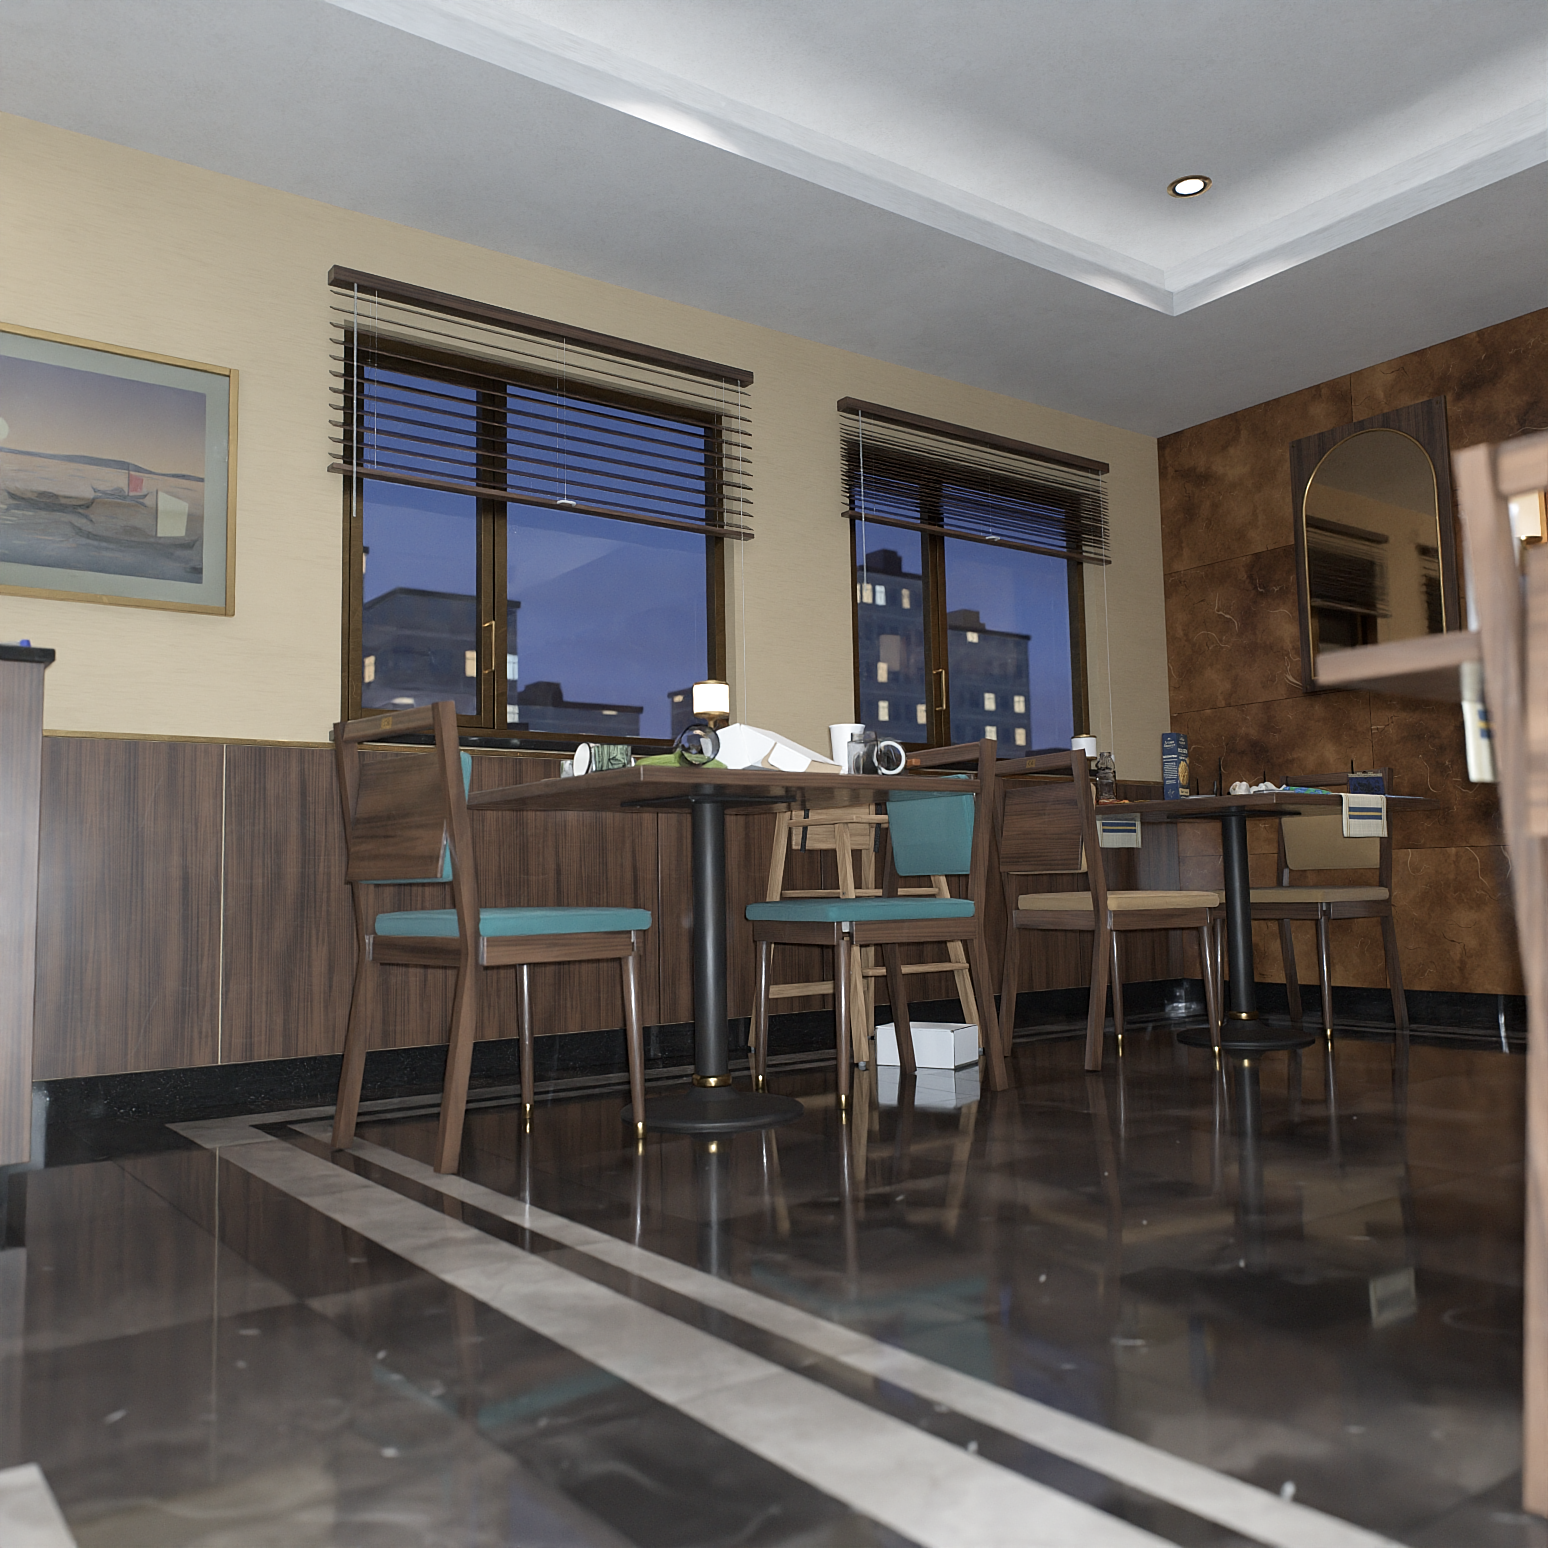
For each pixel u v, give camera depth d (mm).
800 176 3664
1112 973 4243
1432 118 3870
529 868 3926
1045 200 4293
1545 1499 1080
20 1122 2314
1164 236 4549
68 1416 1359
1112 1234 1976
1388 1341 1501
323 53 3081
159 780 3351
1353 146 4011
